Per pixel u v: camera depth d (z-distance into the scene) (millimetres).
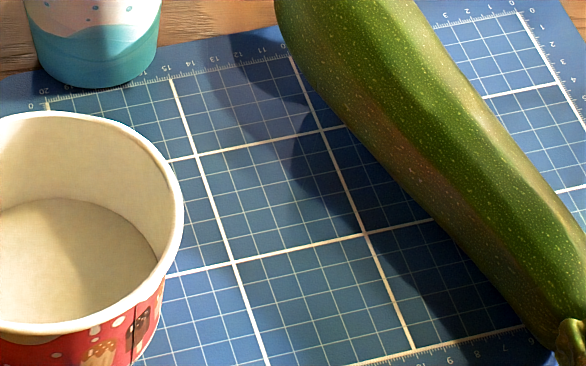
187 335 498
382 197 540
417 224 532
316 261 520
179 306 506
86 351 460
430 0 613
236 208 536
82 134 503
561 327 470
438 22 604
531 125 566
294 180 545
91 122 498
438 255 522
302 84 579
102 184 517
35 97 573
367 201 539
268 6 613
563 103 574
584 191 543
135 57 569
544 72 585
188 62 587
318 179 546
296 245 525
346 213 535
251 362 491
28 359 459
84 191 523
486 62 589
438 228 531
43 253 510
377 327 501
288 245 525
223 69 584
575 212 537
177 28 603
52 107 569
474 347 496
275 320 503
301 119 566
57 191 525
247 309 506
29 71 582
